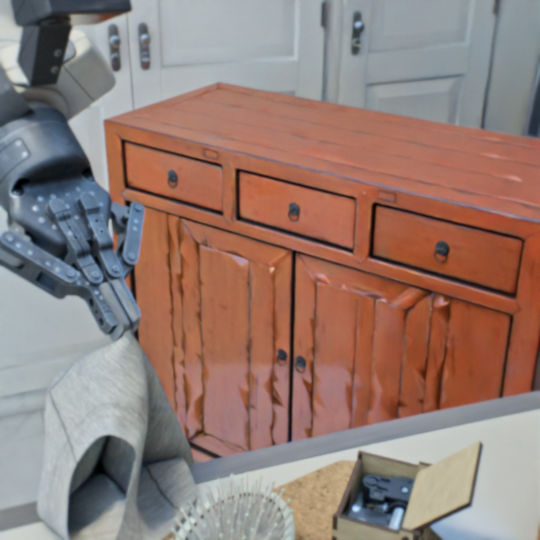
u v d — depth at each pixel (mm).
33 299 2314
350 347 1670
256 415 1891
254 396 1874
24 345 2359
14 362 2376
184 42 2180
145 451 684
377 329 1617
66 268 608
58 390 641
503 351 1477
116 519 624
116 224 666
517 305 1421
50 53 608
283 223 1658
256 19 2222
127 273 648
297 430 1833
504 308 1437
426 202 1453
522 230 1372
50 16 547
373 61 2384
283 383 1809
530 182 1508
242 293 1789
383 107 2454
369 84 2412
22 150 621
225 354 1883
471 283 1476
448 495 559
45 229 618
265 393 1851
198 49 2200
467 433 739
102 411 606
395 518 585
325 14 2274
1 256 603
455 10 2413
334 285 1640
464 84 2518
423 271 1516
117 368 608
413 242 1503
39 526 636
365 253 1560
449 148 1679
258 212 1685
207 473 687
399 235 1515
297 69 2314
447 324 1523
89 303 621
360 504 628
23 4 557
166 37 2165
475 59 2496
